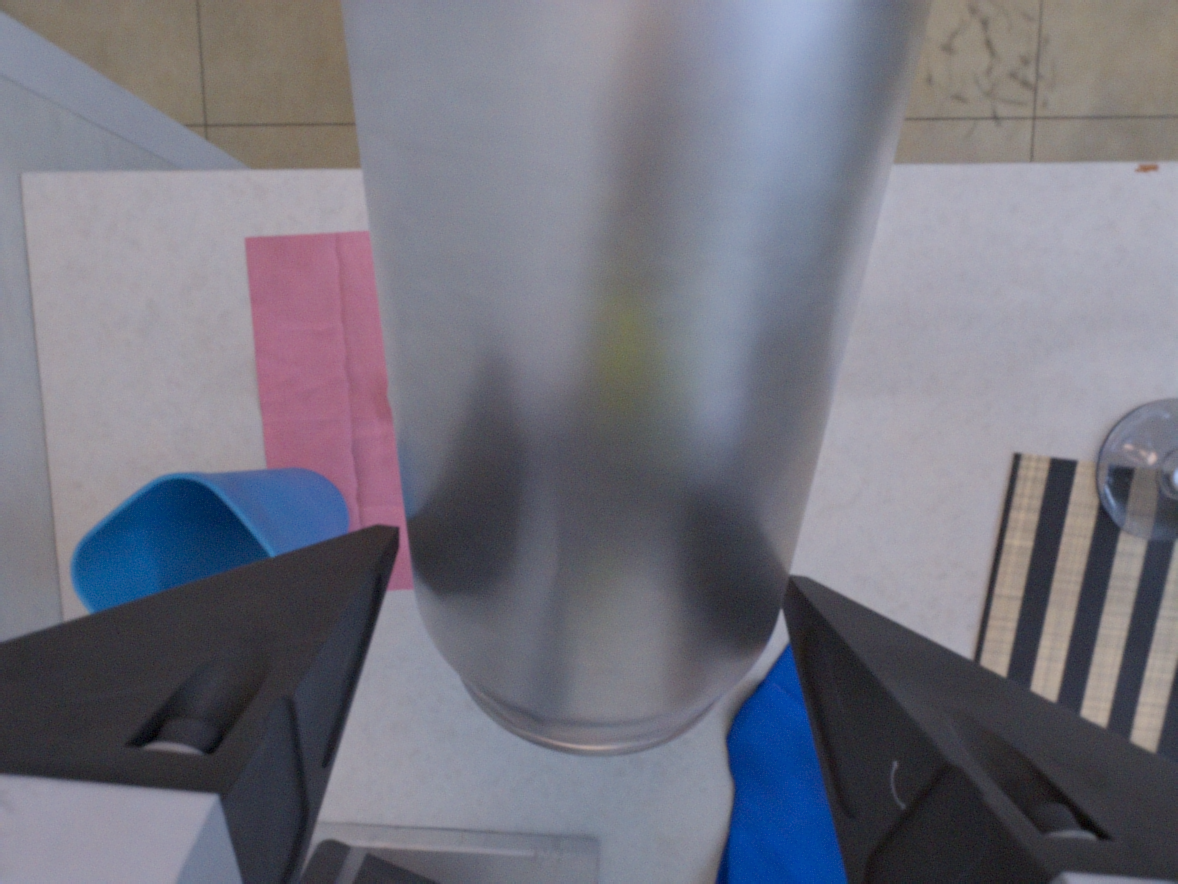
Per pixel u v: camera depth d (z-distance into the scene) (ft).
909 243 1.008
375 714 1.093
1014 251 1.009
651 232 0.195
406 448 0.289
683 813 1.111
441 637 0.328
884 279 1.014
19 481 1.000
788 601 0.387
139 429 1.041
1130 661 1.073
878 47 0.192
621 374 0.218
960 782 0.232
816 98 0.187
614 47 0.172
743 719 1.063
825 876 1.090
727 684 0.321
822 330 0.239
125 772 0.177
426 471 0.278
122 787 0.166
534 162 0.190
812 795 1.079
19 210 1.003
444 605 0.312
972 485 1.049
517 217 0.199
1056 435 1.040
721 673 0.312
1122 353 1.025
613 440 0.230
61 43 3.455
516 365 0.224
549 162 0.189
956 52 3.451
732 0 0.168
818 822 1.096
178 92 3.481
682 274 0.202
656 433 0.230
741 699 1.089
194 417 1.039
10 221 0.987
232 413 1.038
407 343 0.253
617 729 0.317
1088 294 1.015
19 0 3.432
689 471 0.240
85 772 0.175
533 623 0.281
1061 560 1.055
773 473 0.260
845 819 0.296
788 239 0.207
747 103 0.181
